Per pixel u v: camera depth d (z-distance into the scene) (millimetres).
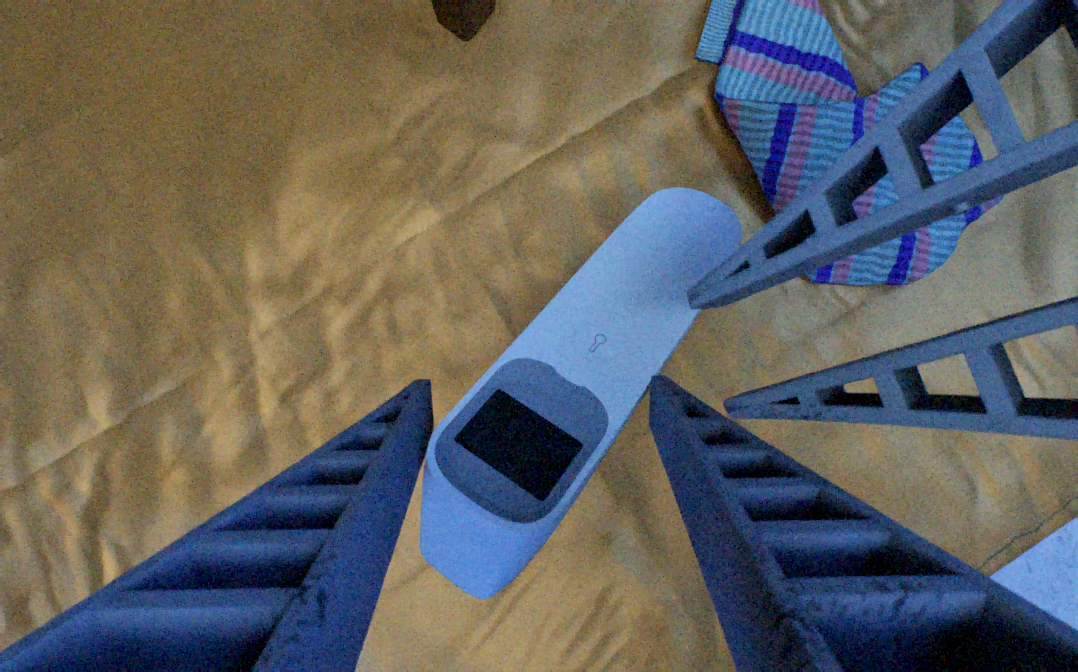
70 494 351
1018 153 84
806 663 67
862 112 327
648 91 356
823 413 107
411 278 354
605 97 356
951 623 79
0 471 351
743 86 349
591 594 349
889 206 96
